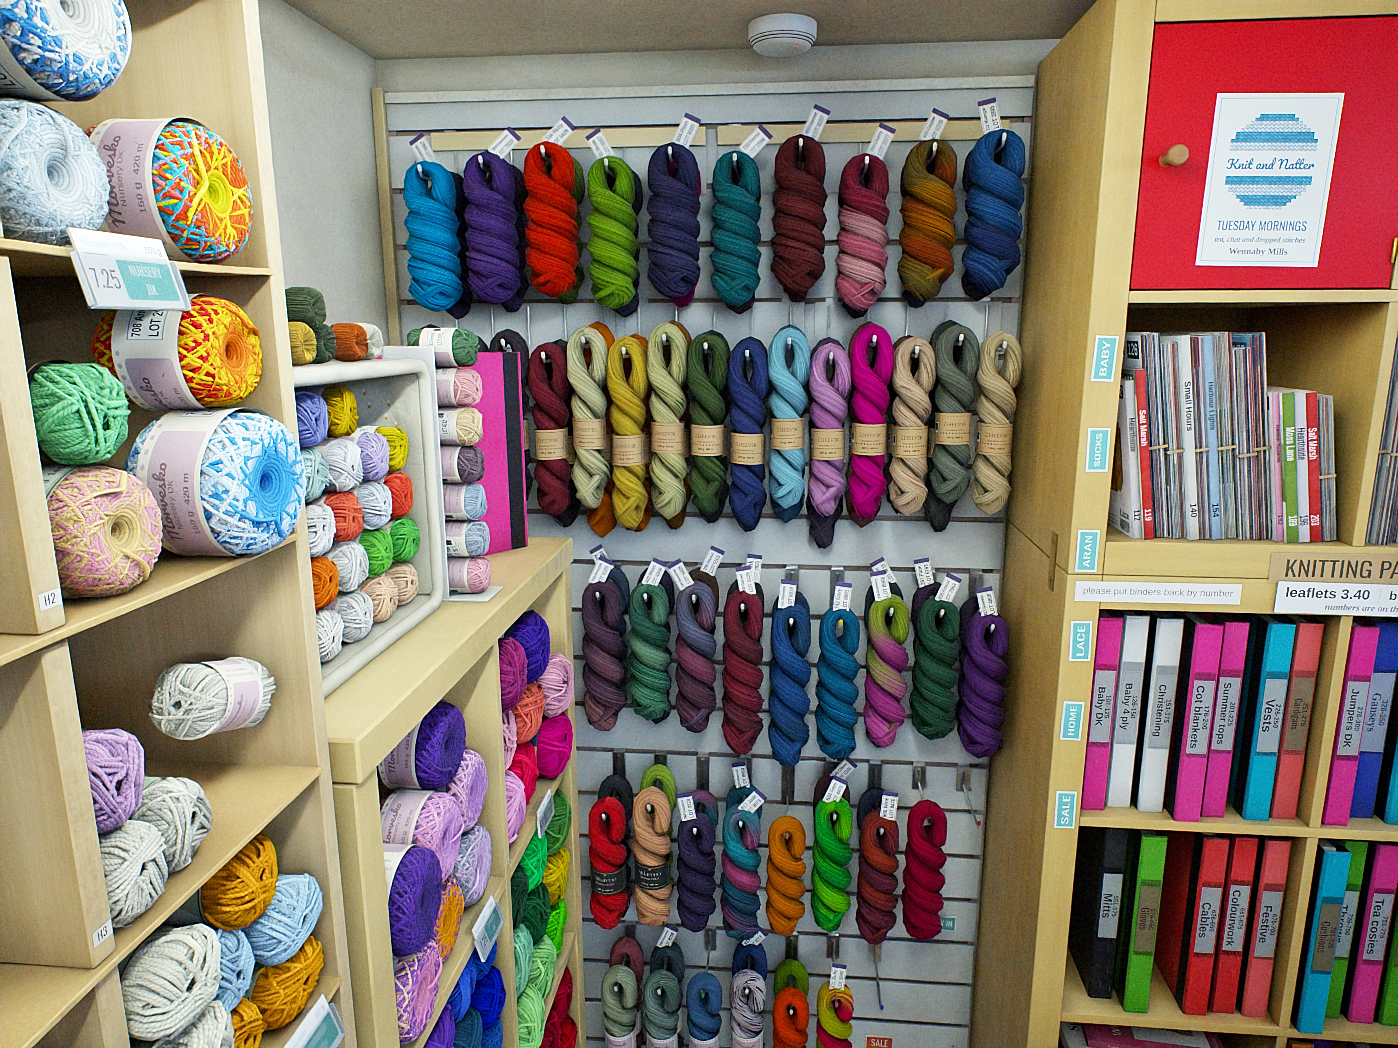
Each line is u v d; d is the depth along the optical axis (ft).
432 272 4.991
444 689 3.242
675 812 6.166
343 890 2.702
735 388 5.010
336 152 4.961
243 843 2.135
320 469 2.950
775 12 4.591
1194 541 4.275
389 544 3.467
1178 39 3.818
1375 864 4.564
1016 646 5.261
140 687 2.490
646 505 5.549
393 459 3.512
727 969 6.437
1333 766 4.431
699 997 5.927
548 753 4.817
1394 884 4.568
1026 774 4.987
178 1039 1.912
